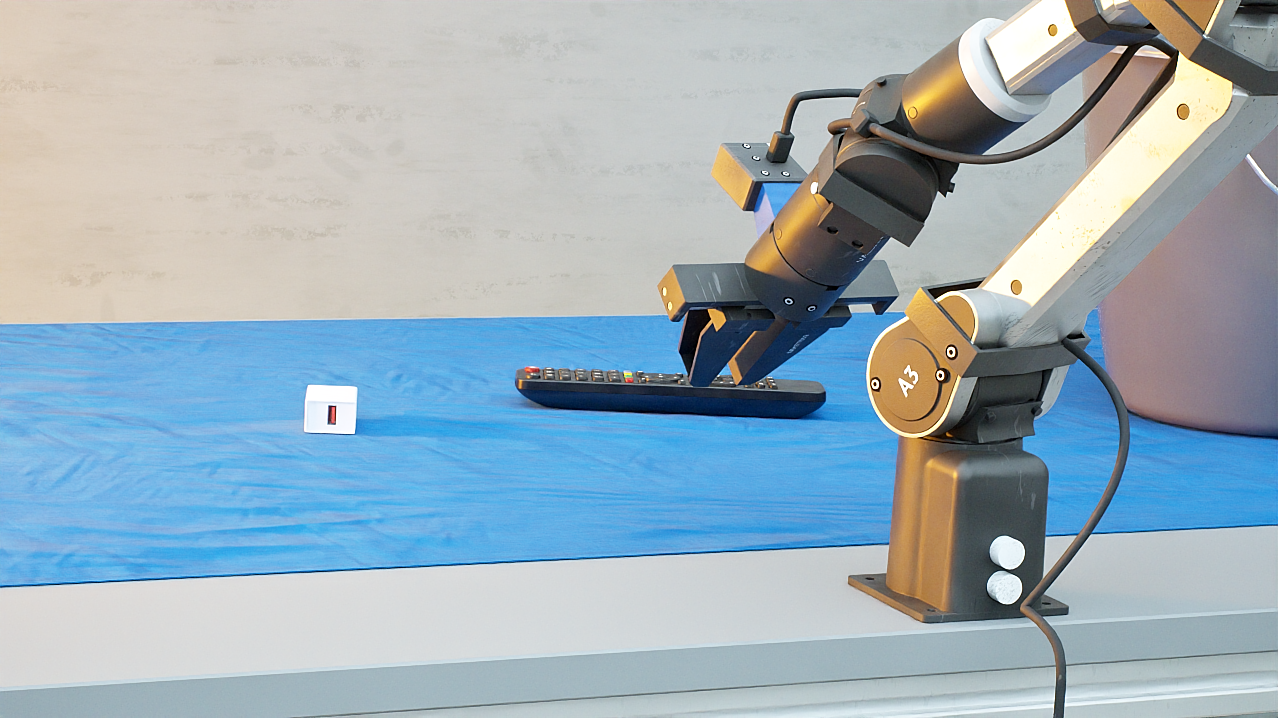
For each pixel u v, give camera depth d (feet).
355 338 7.792
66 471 6.006
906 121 5.277
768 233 5.607
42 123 8.159
